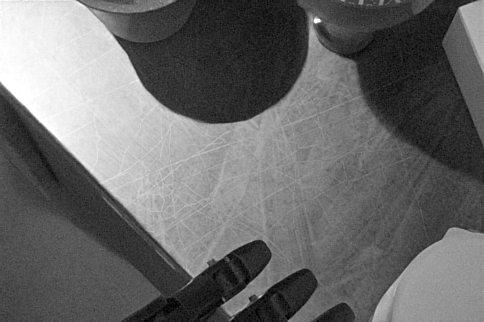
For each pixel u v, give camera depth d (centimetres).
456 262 54.5
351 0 55.1
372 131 69.8
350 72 70.4
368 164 69.4
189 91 70.2
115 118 69.9
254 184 69.2
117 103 70.0
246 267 53.5
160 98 70.1
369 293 68.2
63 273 153.7
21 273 153.7
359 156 69.5
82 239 154.5
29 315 152.8
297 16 71.0
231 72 70.4
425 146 69.6
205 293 51.6
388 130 69.8
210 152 69.5
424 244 68.7
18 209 155.1
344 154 69.5
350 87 70.2
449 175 69.4
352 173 69.4
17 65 70.4
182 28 70.8
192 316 50.8
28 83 70.2
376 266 68.4
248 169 69.4
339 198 69.1
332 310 55.9
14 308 152.9
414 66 70.5
